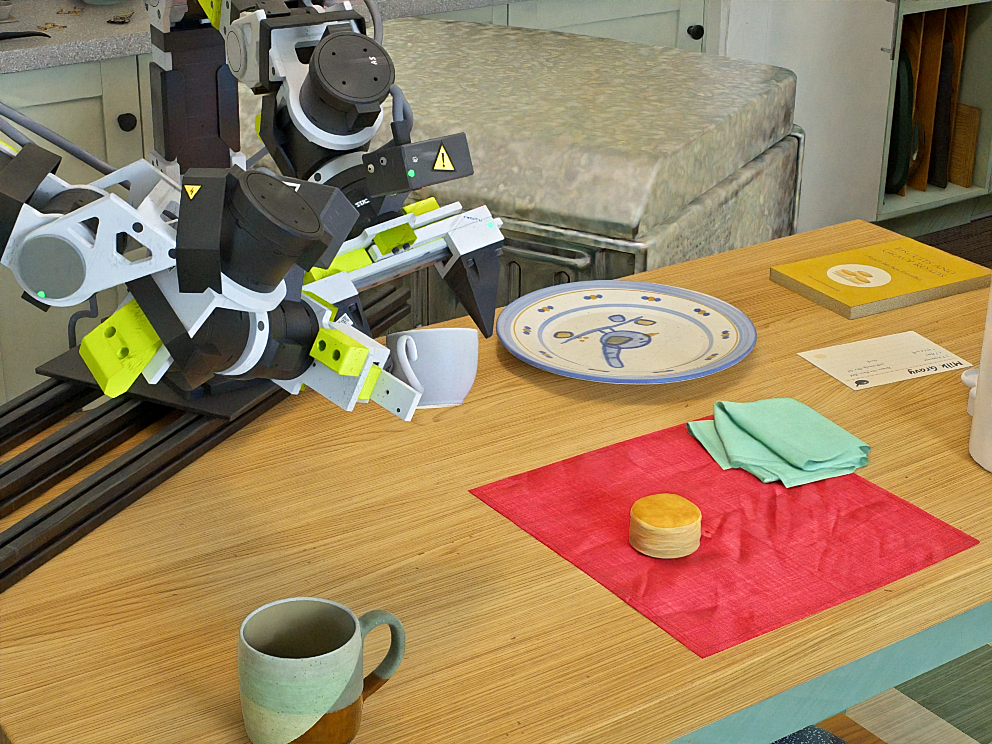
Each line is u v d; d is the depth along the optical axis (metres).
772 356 1.804
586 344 1.802
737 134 2.420
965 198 4.842
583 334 1.826
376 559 1.414
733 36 3.872
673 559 1.417
